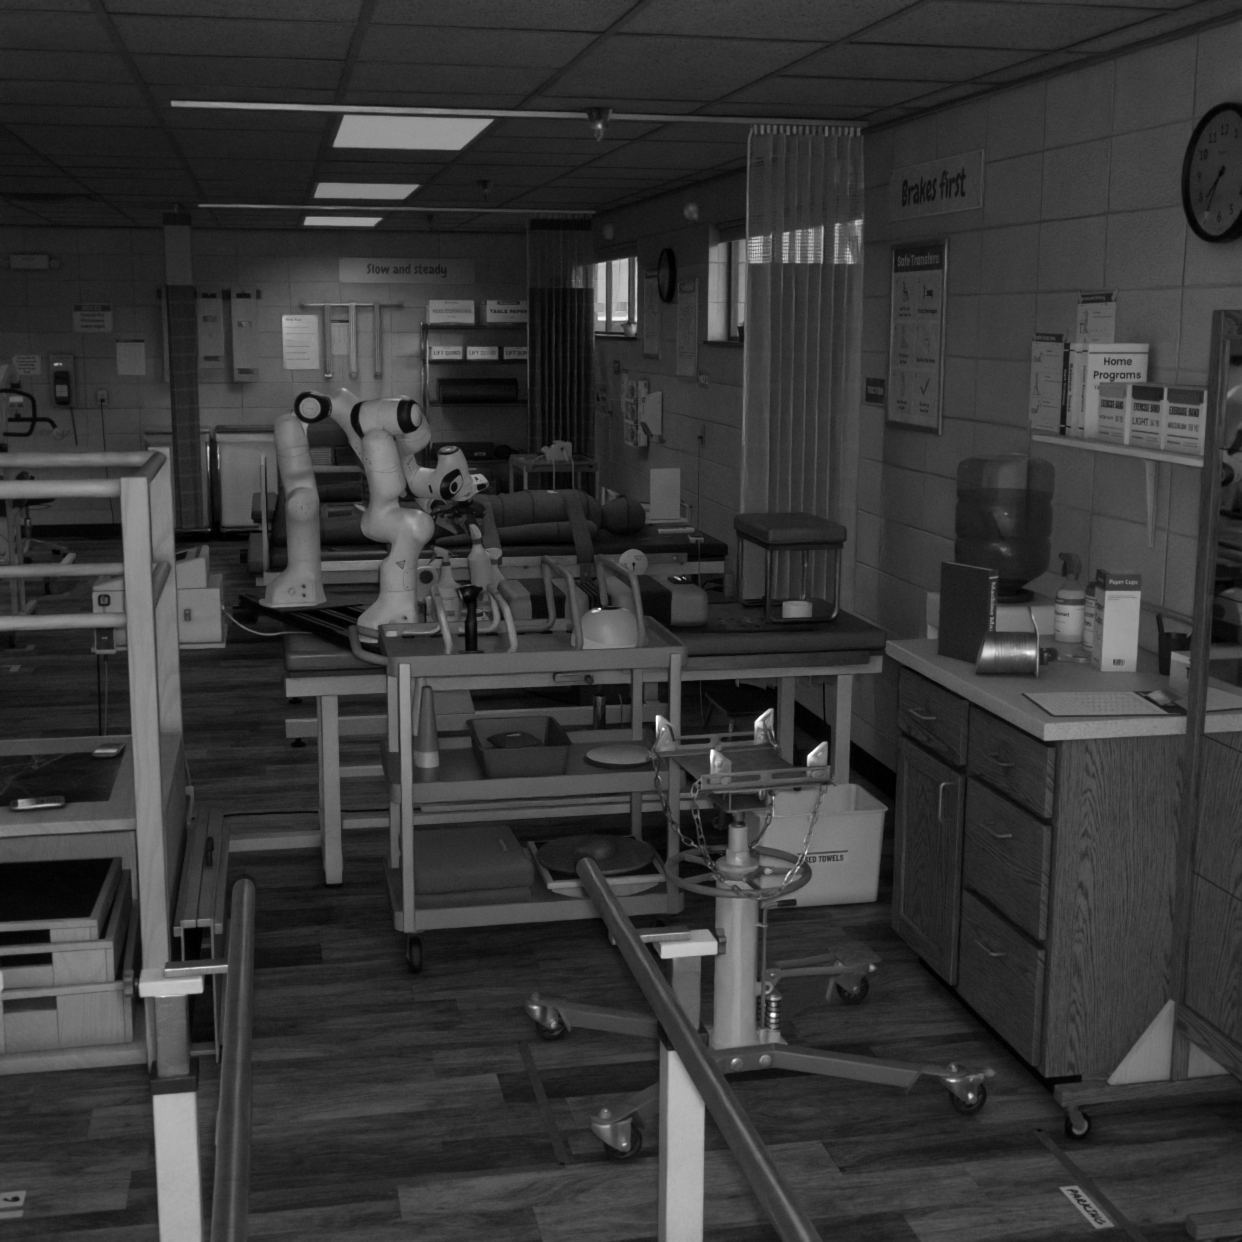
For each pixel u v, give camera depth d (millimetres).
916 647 4335
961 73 4819
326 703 5086
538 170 8029
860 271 5981
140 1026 4081
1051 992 3649
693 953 2676
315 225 12861
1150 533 4294
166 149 7087
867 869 5048
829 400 6027
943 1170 3478
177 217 10466
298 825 5823
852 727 6607
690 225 8882
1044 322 4861
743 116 5867
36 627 3721
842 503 6160
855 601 6527
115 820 3846
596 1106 3754
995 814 3847
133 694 3743
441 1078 3889
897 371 5991
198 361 13410
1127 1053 3715
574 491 7377
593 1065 3961
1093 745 3566
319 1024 4184
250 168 7990
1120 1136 3625
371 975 4497
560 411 11035
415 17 3960
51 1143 3573
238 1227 1750
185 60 4639
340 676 5086
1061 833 3587
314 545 5565
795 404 6071
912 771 4369
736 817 3795
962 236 5415
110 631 5024
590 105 5571
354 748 6869
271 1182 3417
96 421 13329
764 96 5334
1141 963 3683
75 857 4637
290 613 5438
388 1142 3586
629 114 5766
